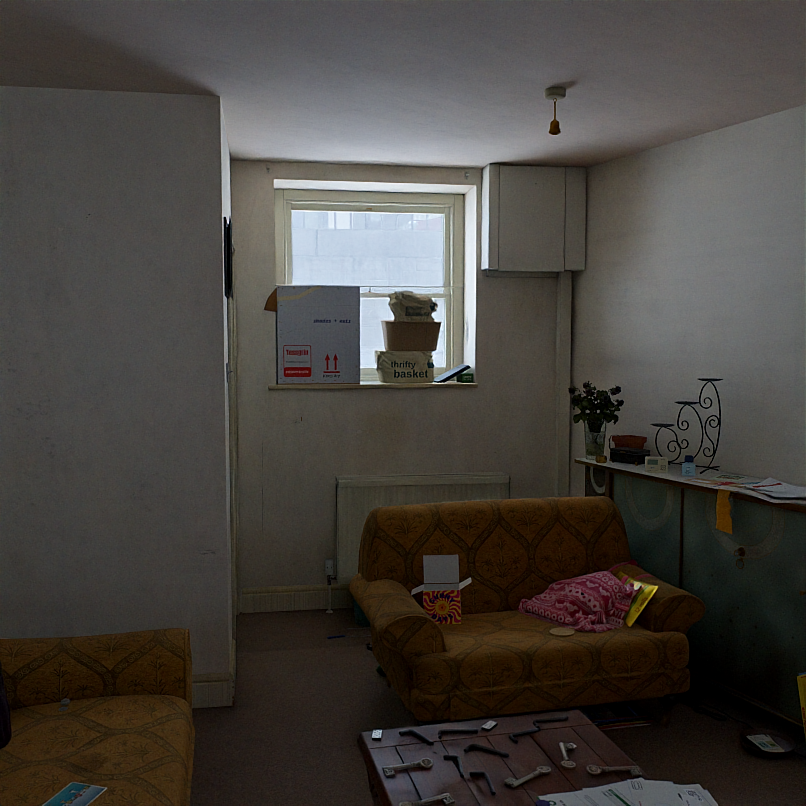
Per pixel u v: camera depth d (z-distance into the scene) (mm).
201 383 3615
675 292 4389
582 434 5115
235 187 4820
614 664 3347
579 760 2289
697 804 2064
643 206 4581
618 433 4822
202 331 3600
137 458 3594
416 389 5073
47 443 3532
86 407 3546
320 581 5063
